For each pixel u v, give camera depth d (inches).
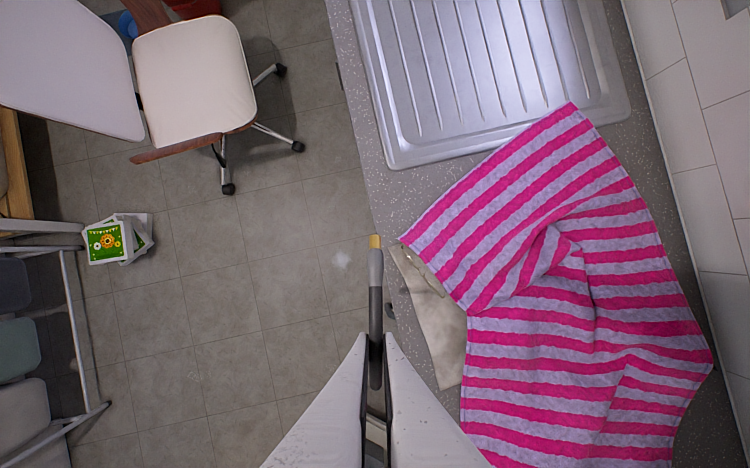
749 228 21.43
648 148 26.17
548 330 25.21
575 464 22.19
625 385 24.84
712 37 21.11
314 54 63.57
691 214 25.05
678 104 24.19
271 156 62.55
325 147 62.61
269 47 63.68
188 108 45.10
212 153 62.61
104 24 42.53
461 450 3.59
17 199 53.61
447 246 25.11
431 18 26.96
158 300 61.18
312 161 62.47
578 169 25.93
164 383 60.38
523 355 23.94
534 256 25.12
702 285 25.43
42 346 60.81
